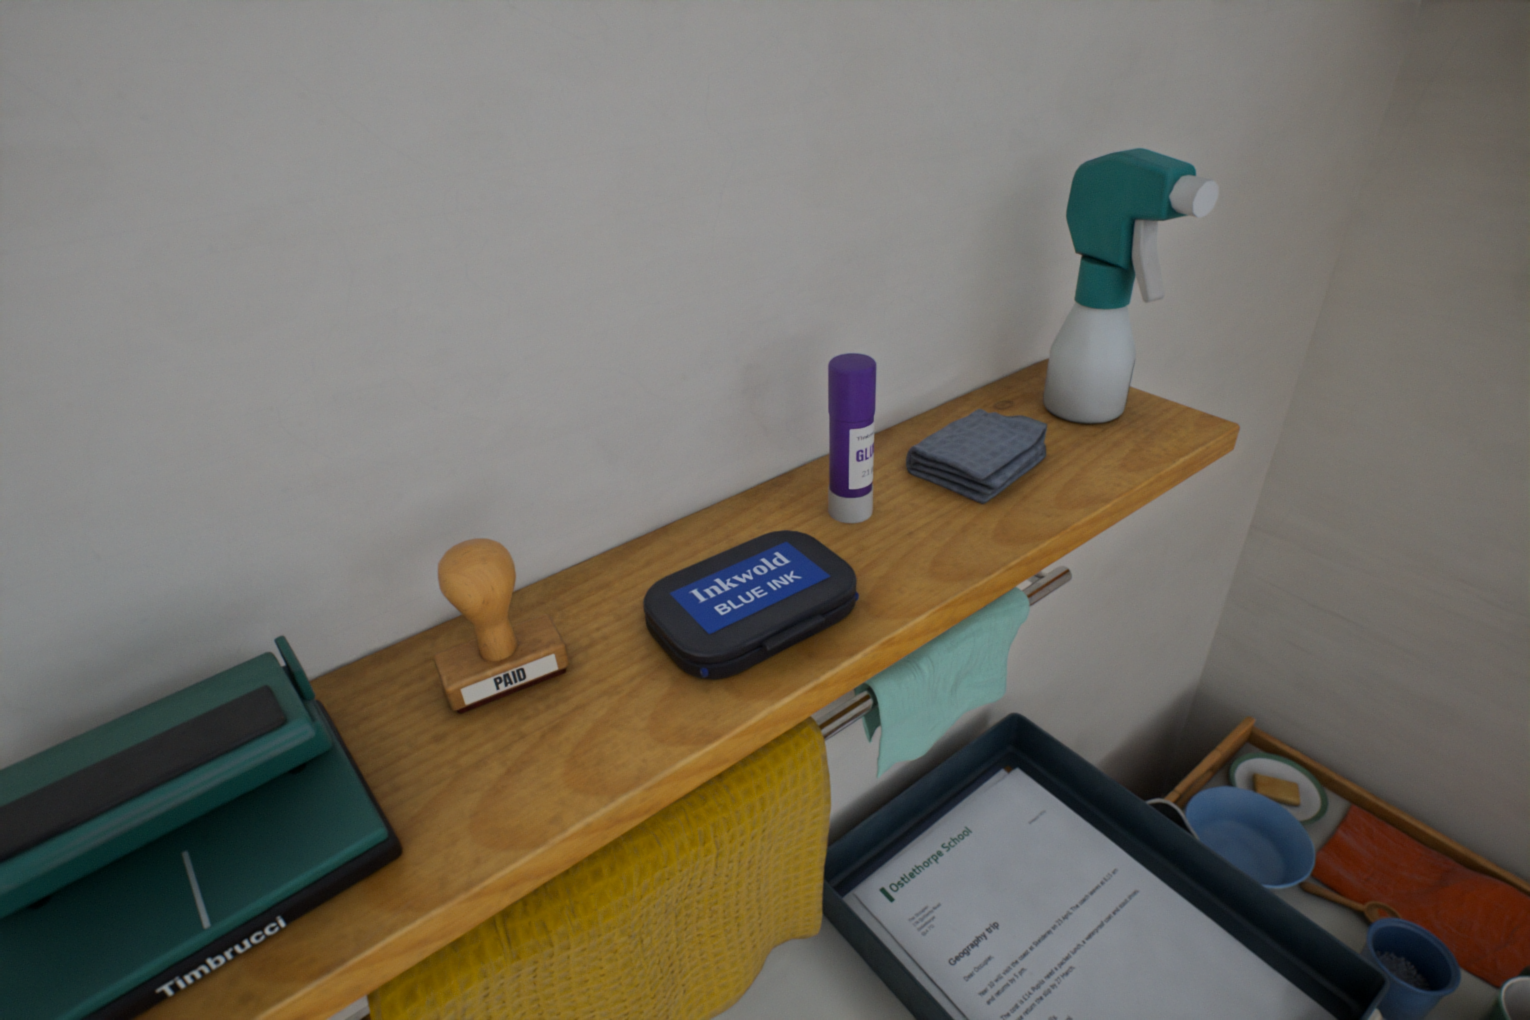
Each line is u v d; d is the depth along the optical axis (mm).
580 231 373
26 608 305
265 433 329
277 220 302
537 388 392
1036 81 510
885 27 427
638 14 349
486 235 349
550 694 366
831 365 424
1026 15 482
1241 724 1130
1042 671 883
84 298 278
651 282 406
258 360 317
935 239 513
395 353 346
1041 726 945
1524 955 902
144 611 329
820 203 448
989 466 475
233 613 350
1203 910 690
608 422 424
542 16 327
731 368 458
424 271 340
